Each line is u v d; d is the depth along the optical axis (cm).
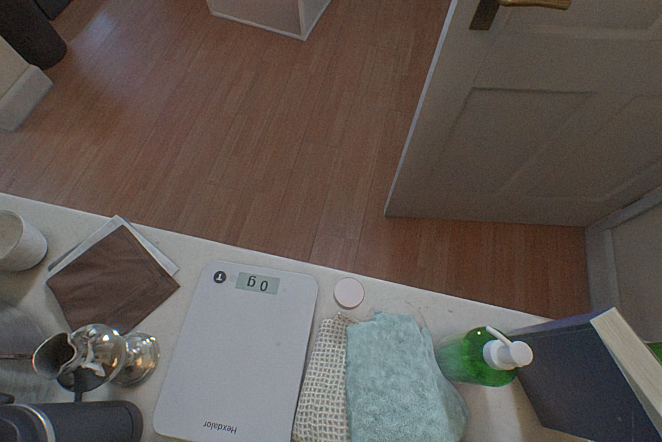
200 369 41.5
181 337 43.1
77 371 33.1
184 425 39.0
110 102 182.0
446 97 85.3
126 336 44.4
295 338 43.1
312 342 44.6
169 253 49.8
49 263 49.1
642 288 115.7
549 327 34.2
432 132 97.9
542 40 69.6
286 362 41.9
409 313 46.2
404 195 133.4
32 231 45.9
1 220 46.5
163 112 179.0
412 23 209.8
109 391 42.1
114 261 47.9
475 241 148.0
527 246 147.0
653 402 26.0
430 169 115.8
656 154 101.8
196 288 45.8
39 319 45.8
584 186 120.5
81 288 46.3
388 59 196.2
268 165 164.8
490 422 40.7
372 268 142.7
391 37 204.3
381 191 158.6
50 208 53.0
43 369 31.5
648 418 25.7
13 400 32.4
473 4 63.7
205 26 208.4
